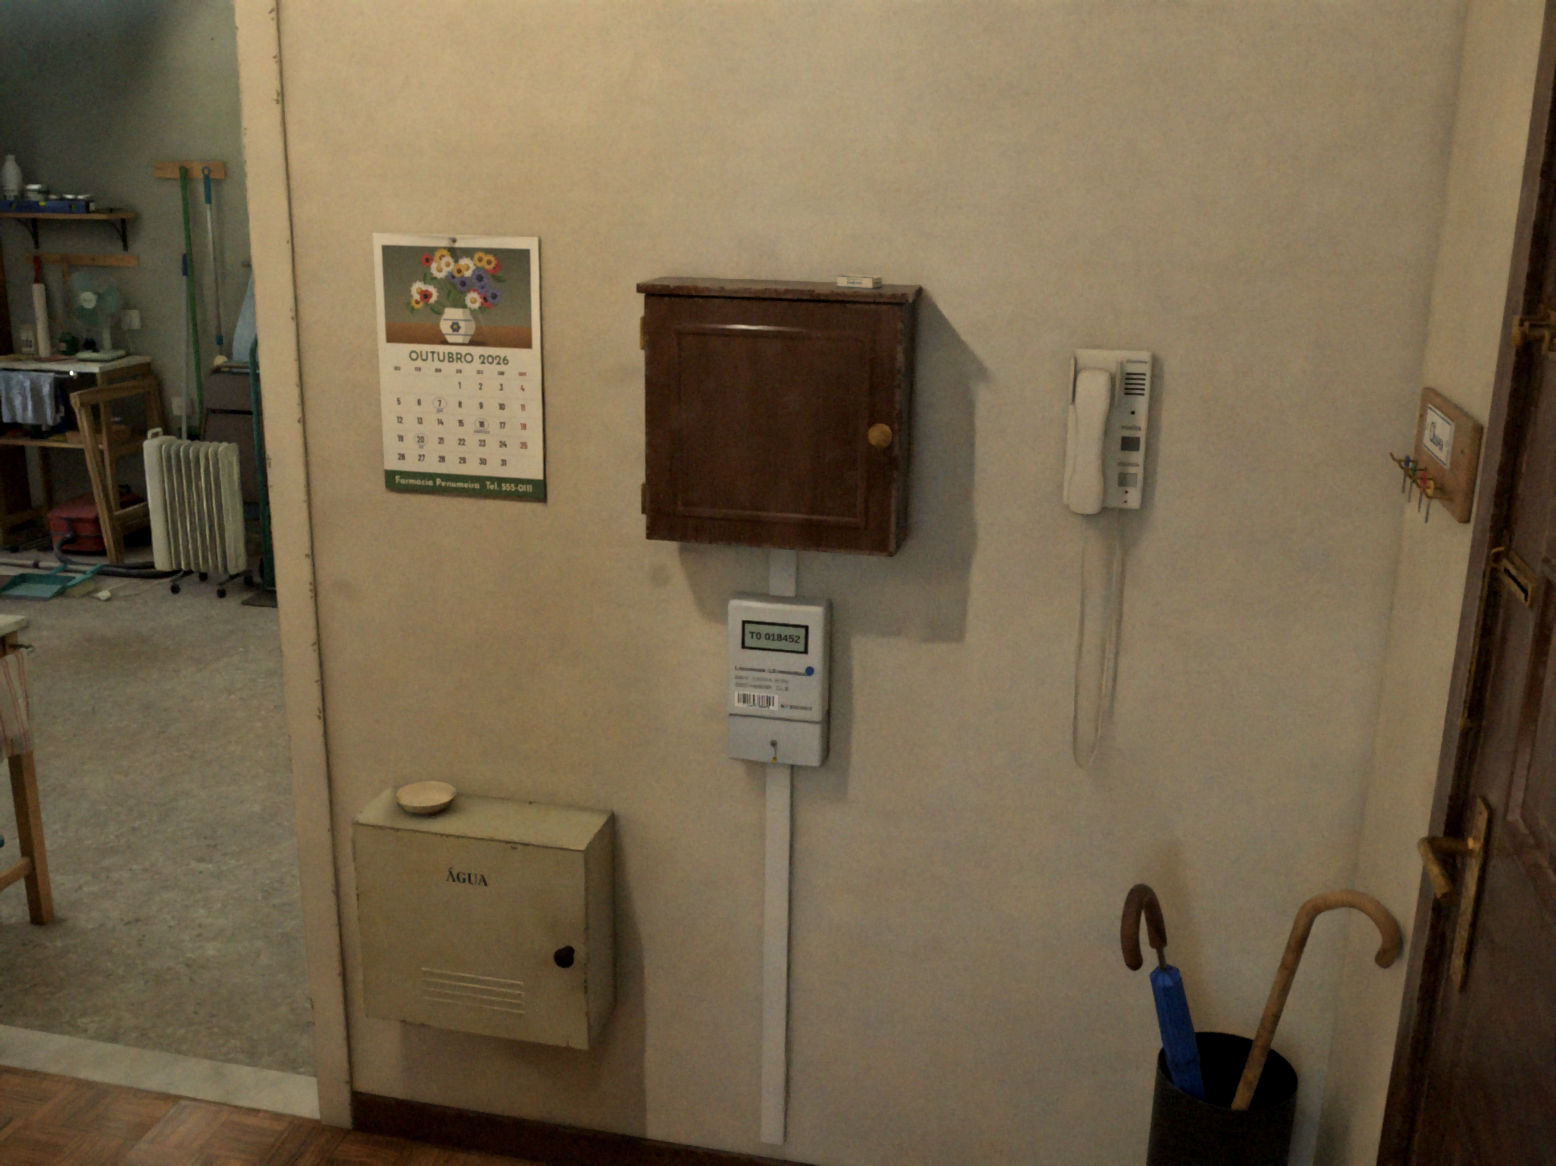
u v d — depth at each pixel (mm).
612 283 2252
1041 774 2308
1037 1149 2484
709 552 2332
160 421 6747
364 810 2471
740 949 2506
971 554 2241
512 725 2489
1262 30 1967
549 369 2310
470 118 2233
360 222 2314
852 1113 2543
